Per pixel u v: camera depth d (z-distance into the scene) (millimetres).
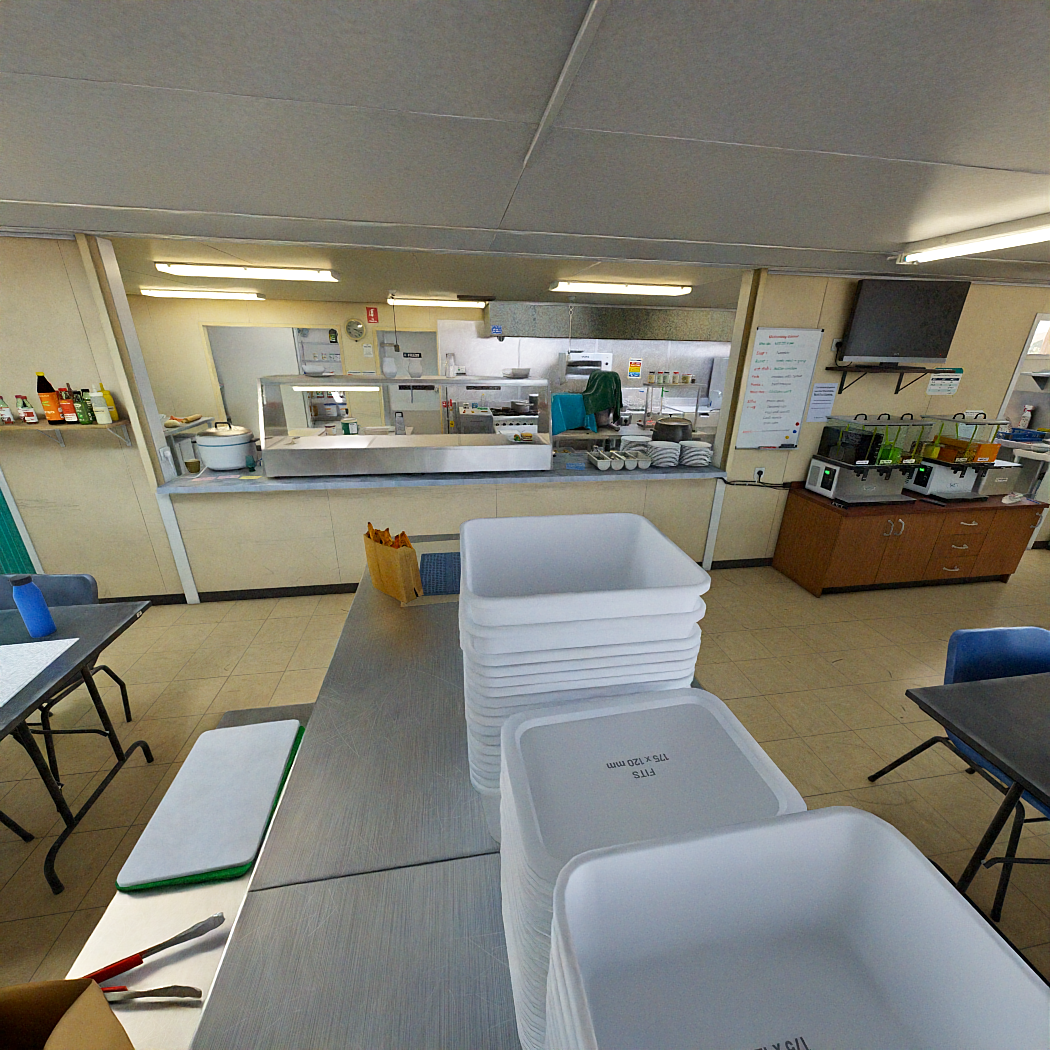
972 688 1584
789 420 3631
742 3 735
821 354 3487
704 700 362
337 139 1258
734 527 3928
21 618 1872
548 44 844
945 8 737
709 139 1215
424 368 7907
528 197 1721
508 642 352
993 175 1422
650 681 385
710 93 996
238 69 941
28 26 822
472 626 342
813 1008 213
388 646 747
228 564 3324
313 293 5365
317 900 406
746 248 2523
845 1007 214
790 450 3745
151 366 6233
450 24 796
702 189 1598
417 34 823
